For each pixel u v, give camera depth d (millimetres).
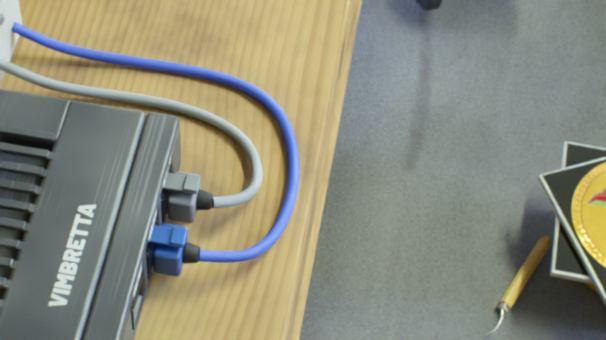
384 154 1857
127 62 713
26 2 741
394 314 1716
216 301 639
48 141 639
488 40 1979
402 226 1791
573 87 1934
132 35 730
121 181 626
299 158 687
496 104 1912
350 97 1911
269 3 746
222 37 731
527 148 1870
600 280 1614
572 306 1730
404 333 1701
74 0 743
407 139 1872
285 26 737
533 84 1934
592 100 1921
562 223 1665
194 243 657
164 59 721
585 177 1699
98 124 643
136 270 599
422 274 1750
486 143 1873
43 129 641
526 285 1746
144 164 631
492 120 1896
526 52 1968
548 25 1999
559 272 1632
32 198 630
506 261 1765
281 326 632
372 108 1901
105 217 614
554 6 2020
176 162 661
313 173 682
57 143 637
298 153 685
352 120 1888
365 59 1951
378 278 1745
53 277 595
